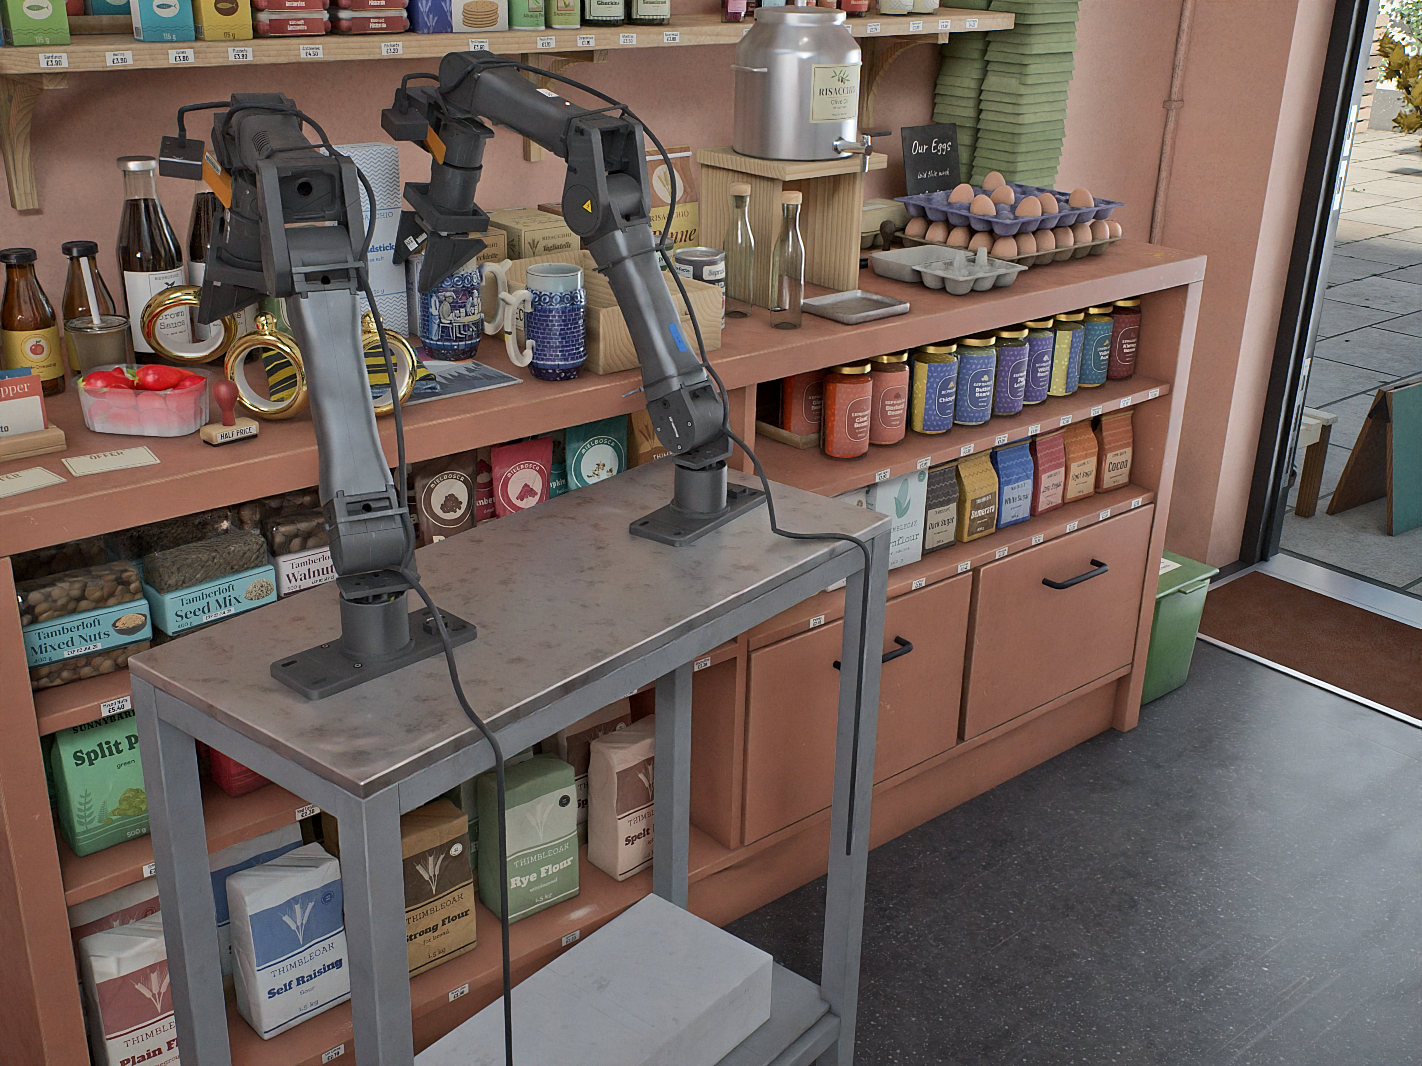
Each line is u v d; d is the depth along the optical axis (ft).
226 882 6.304
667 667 5.019
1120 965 7.826
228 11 6.142
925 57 9.716
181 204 6.894
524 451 6.398
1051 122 9.524
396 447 5.697
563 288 6.139
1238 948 7.984
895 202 9.040
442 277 6.279
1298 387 12.131
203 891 5.005
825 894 8.315
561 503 5.965
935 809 9.020
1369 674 10.872
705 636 5.146
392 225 6.637
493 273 6.546
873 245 8.978
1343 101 11.322
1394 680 10.797
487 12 6.912
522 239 7.295
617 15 7.370
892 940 7.961
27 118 6.192
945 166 9.434
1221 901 8.357
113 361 5.802
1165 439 9.265
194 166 5.217
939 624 8.327
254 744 4.362
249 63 6.170
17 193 6.366
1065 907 8.265
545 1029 6.072
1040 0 9.066
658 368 5.669
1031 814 9.103
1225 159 11.498
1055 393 8.813
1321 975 7.803
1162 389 9.107
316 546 5.896
